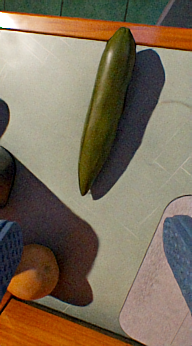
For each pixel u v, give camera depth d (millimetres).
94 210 288
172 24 779
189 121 239
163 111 244
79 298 323
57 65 262
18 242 100
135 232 280
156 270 194
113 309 312
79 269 312
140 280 200
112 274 301
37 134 287
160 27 228
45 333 290
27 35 264
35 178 300
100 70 217
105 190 279
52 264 285
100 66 217
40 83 272
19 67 275
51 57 262
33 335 286
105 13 1054
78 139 274
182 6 761
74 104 267
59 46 257
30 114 284
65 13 1099
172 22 778
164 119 245
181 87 234
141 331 210
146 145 255
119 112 230
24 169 302
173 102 239
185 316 196
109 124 228
